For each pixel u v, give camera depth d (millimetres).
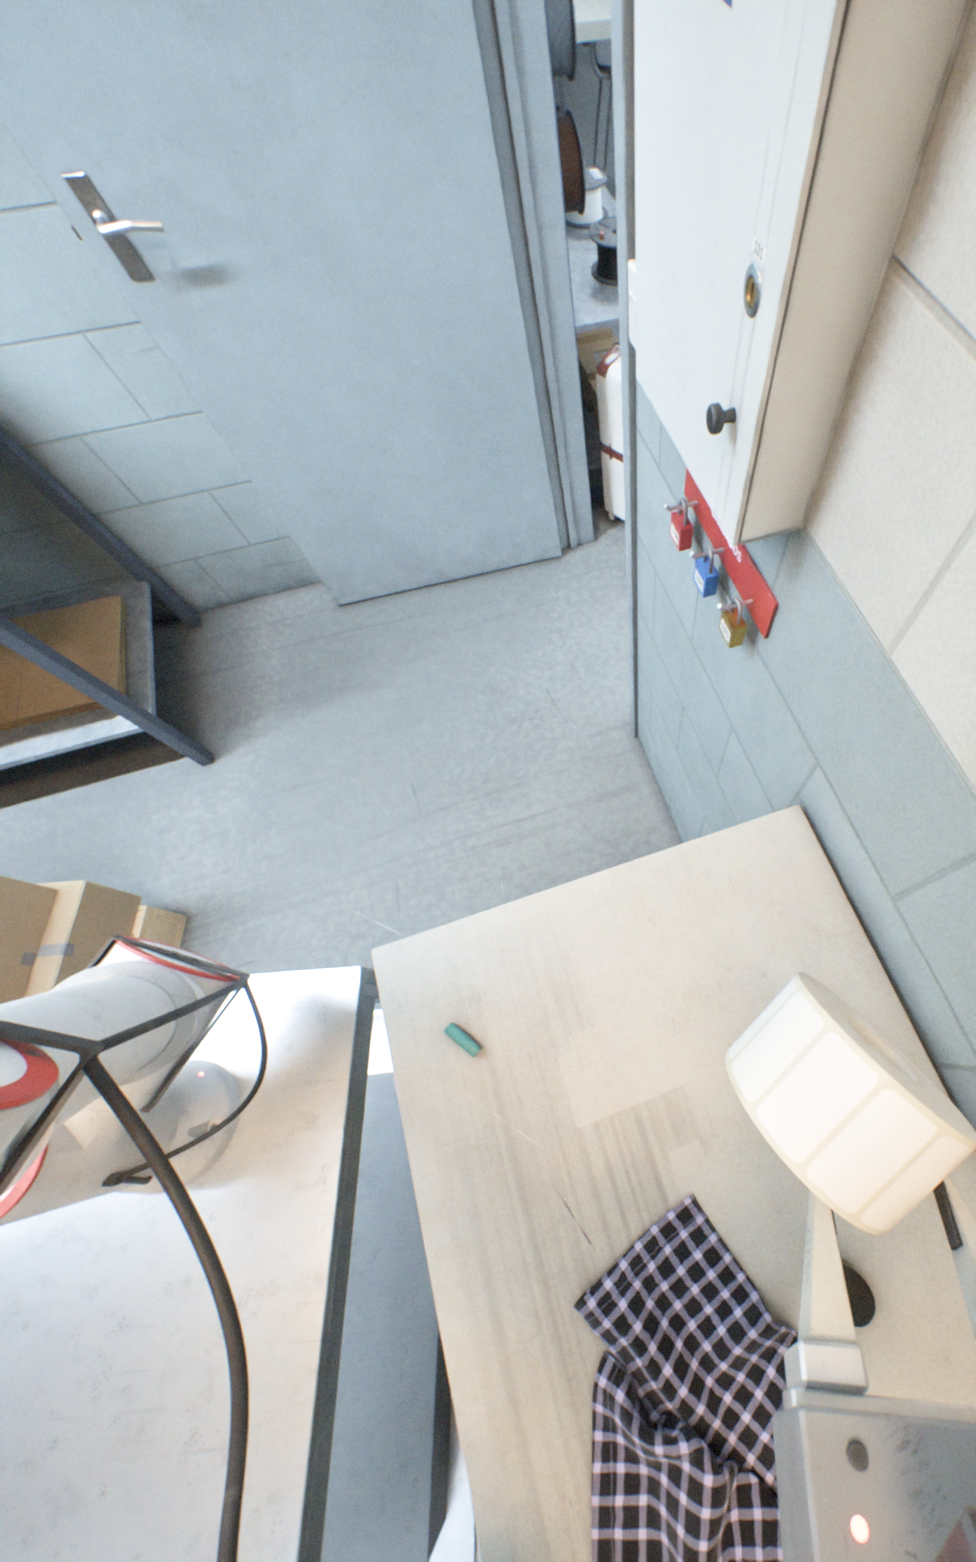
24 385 1339
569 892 691
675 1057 622
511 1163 580
